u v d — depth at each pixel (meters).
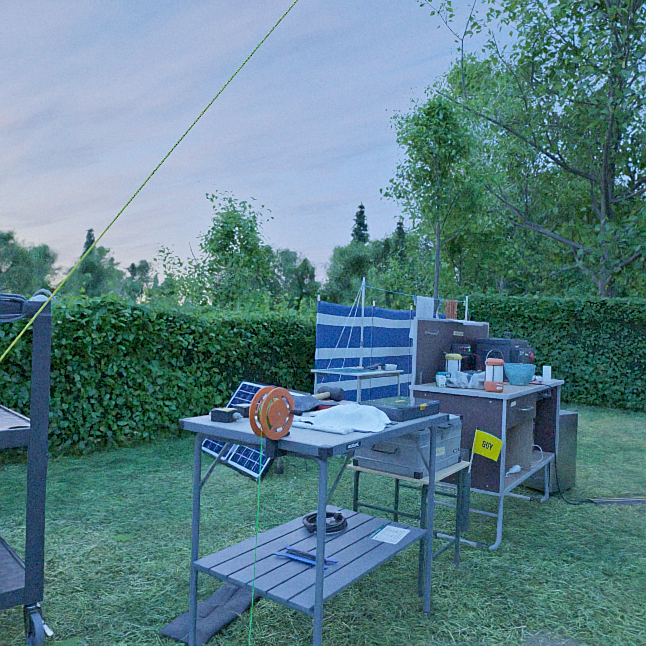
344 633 1.821
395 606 2.022
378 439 1.553
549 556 2.481
